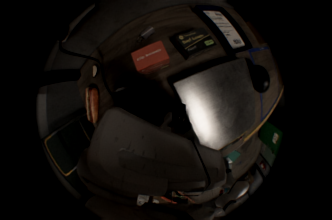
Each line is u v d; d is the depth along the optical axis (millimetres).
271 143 506
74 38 101
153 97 282
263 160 894
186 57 221
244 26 119
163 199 1067
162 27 213
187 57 214
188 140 106
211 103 224
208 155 105
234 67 184
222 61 222
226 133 242
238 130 233
